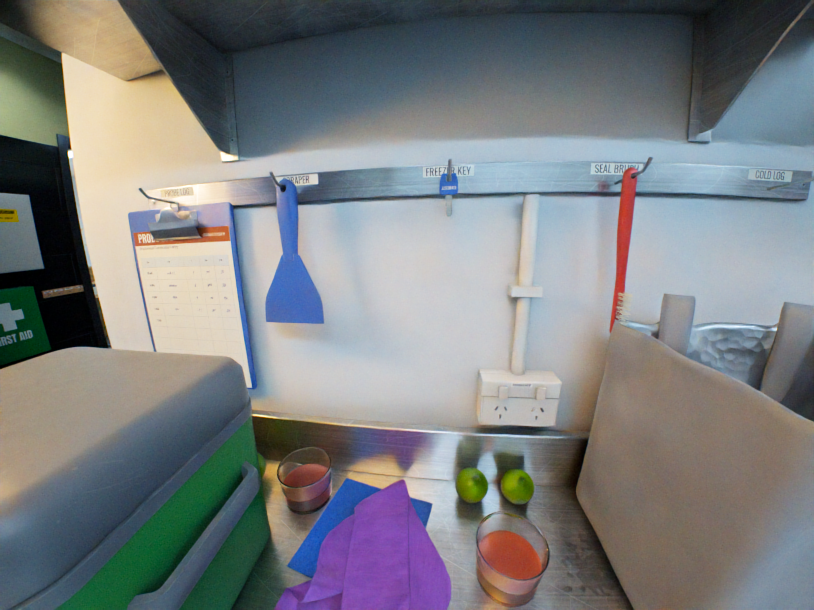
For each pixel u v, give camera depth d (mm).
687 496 211
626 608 254
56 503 128
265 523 344
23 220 1372
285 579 303
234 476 285
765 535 146
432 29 338
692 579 188
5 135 1310
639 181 339
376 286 430
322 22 332
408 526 364
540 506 395
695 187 329
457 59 343
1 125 1286
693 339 329
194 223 418
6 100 1292
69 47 306
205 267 445
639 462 278
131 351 328
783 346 290
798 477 133
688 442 217
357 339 456
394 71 357
